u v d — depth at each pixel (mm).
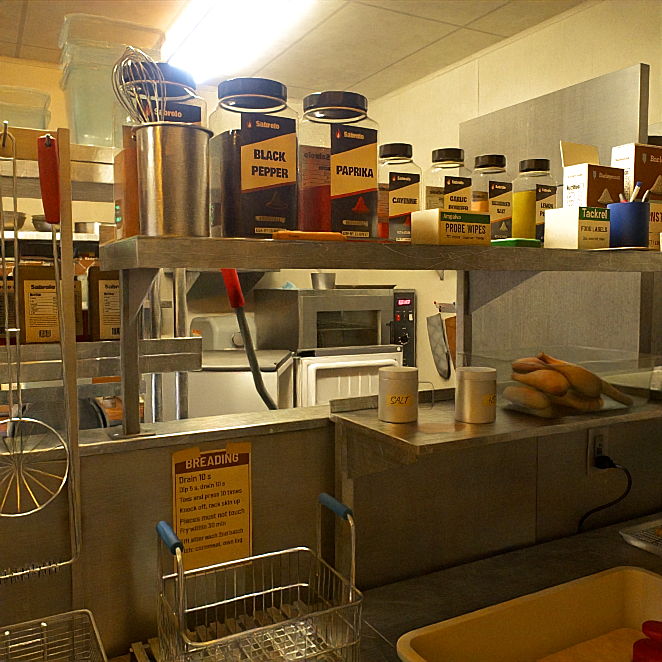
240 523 1148
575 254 1164
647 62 2545
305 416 1219
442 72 3651
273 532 1182
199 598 1122
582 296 1976
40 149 920
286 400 2911
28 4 2798
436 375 3803
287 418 1201
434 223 1056
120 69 861
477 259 1057
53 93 3558
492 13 2906
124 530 1054
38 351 1099
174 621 861
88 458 1021
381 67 3633
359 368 3039
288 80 3862
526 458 1474
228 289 1544
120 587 1057
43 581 1000
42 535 996
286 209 1042
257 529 1167
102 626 1047
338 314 4342
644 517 1657
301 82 3901
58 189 932
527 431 1064
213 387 2422
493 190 1323
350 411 1215
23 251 1138
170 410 2437
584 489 1573
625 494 1507
